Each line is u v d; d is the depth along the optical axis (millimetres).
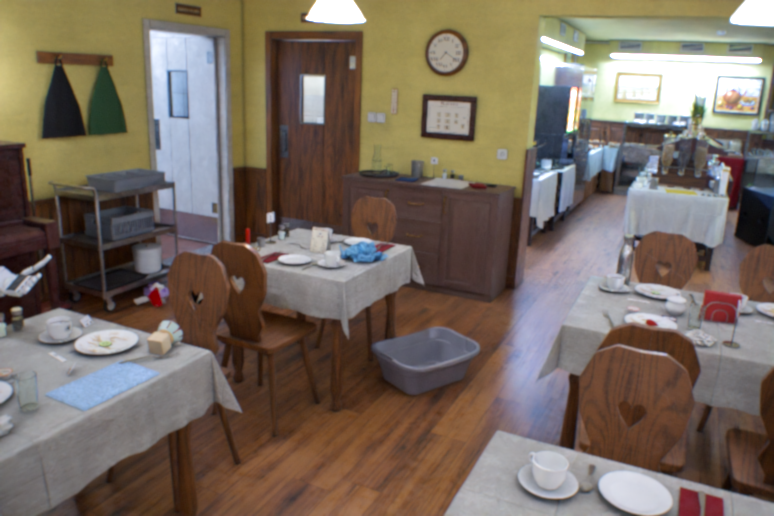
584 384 1922
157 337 2140
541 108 7773
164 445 2923
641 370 1841
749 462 2158
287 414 3248
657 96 10634
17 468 1558
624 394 1871
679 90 10485
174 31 5308
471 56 5137
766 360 2299
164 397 1997
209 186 6274
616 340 2087
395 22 5356
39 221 3816
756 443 2279
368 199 4112
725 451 3053
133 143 5081
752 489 2032
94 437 1765
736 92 10110
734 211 9590
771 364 2267
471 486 1510
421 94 5405
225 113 6030
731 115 10228
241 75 6149
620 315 2711
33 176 4329
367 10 5442
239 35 6027
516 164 5182
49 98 4269
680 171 6493
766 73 9869
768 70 9847
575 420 2721
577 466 1606
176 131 6319
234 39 5973
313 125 6043
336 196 6114
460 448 3007
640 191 6285
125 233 4592
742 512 1442
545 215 7036
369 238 4142
